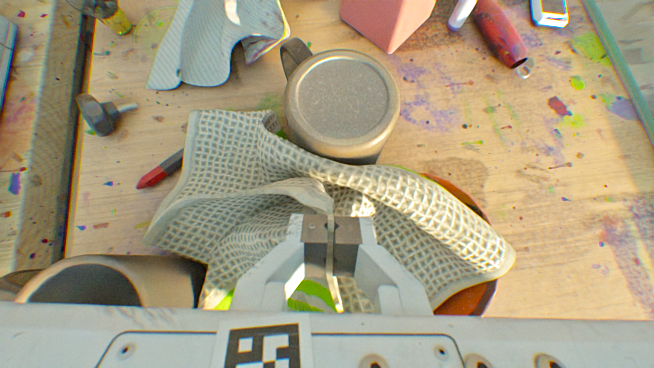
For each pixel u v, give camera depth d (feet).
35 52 0.976
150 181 0.827
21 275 0.584
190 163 0.849
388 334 0.191
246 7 1.003
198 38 0.954
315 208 0.379
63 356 0.167
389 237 0.744
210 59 0.967
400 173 0.609
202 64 0.958
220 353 0.173
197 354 0.173
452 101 0.960
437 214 0.593
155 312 0.197
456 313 0.668
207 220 0.695
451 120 0.940
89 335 0.178
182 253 0.703
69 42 1.089
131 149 0.888
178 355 0.172
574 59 1.019
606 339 0.196
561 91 0.981
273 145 0.644
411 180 0.604
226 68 0.860
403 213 0.601
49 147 0.951
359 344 0.184
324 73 0.614
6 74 0.927
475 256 0.618
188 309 0.203
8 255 0.795
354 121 0.585
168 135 0.904
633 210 0.872
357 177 0.575
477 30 1.043
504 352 0.185
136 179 0.863
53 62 1.006
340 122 0.584
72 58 1.094
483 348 0.186
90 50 1.535
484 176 0.890
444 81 0.980
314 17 1.042
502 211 0.861
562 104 0.967
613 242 0.843
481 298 0.654
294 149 0.619
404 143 0.914
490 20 0.967
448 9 1.066
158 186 0.858
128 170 0.870
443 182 0.712
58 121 0.998
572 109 0.963
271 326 0.191
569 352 0.187
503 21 0.948
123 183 0.858
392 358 0.178
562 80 0.993
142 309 0.199
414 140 0.918
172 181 0.863
